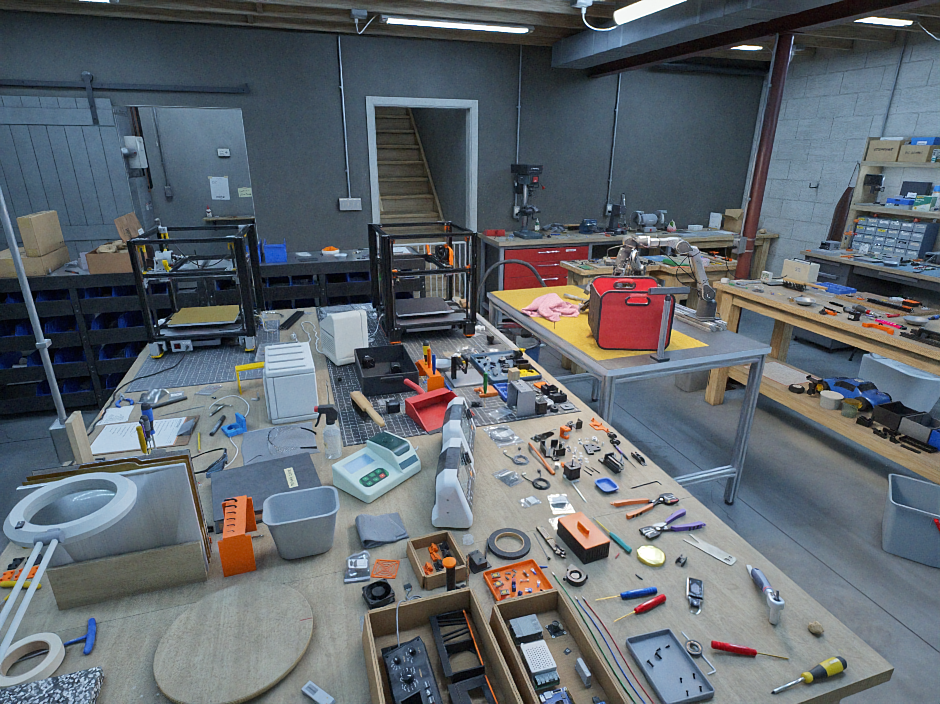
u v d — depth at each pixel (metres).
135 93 4.409
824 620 1.193
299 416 2.037
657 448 3.357
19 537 0.795
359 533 1.414
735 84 6.021
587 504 1.577
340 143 4.999
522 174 5.278
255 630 1.126
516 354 2.603
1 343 3.415
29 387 3.922
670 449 3.346
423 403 2.146
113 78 4.333
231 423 2.025
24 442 3.372
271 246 3.775
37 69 4.173
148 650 1.110
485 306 5.782
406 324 2.821
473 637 1.106
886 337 2.656
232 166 6.285
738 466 2.736
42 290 3.504
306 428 1.946
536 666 1.037
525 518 1.515
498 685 1.039
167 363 2.573
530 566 1.337
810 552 2.495
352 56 4.792
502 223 5.739
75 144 4.360
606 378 2.272
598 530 1.394
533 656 1.058
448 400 2.181
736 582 1.296
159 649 1.082
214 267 3.664
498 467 1.757
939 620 2.138
